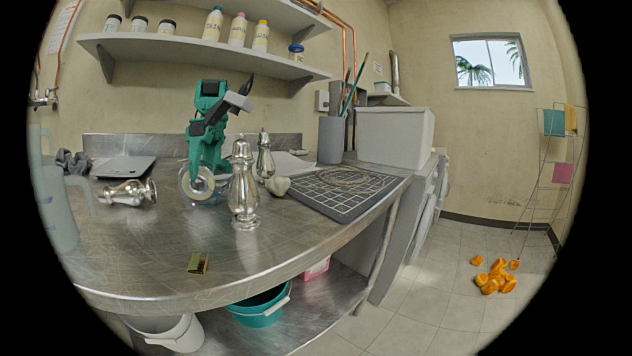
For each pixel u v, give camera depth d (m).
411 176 0.443
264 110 0.763
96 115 0.268
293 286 0.507
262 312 0.250
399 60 1.816
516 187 0.708
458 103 1.309
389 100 1.363
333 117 0.574
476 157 1.144
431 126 0.707
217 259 0.123
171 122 0.494
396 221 0.573
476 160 1.142
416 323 0.332
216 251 0.135
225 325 0.250
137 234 0.107
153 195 0.193
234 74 0.652
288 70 0.659
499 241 0.601
